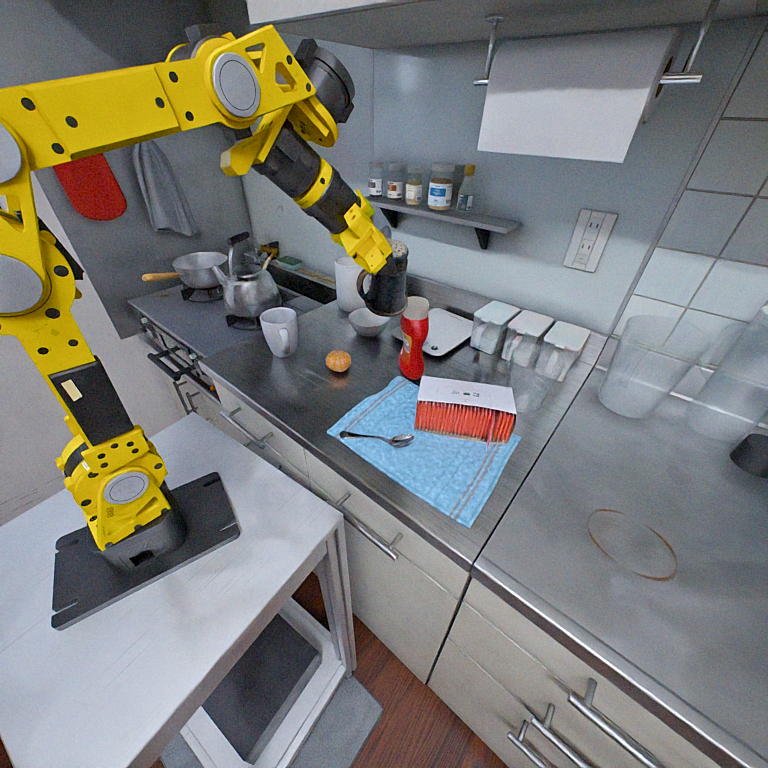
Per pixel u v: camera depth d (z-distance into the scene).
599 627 0.421
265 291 1.052
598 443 0.656
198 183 1.316
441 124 0.837
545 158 0.737
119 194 1.113
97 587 0.425
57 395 0.302
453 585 0.577
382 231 0.864
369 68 0.884
